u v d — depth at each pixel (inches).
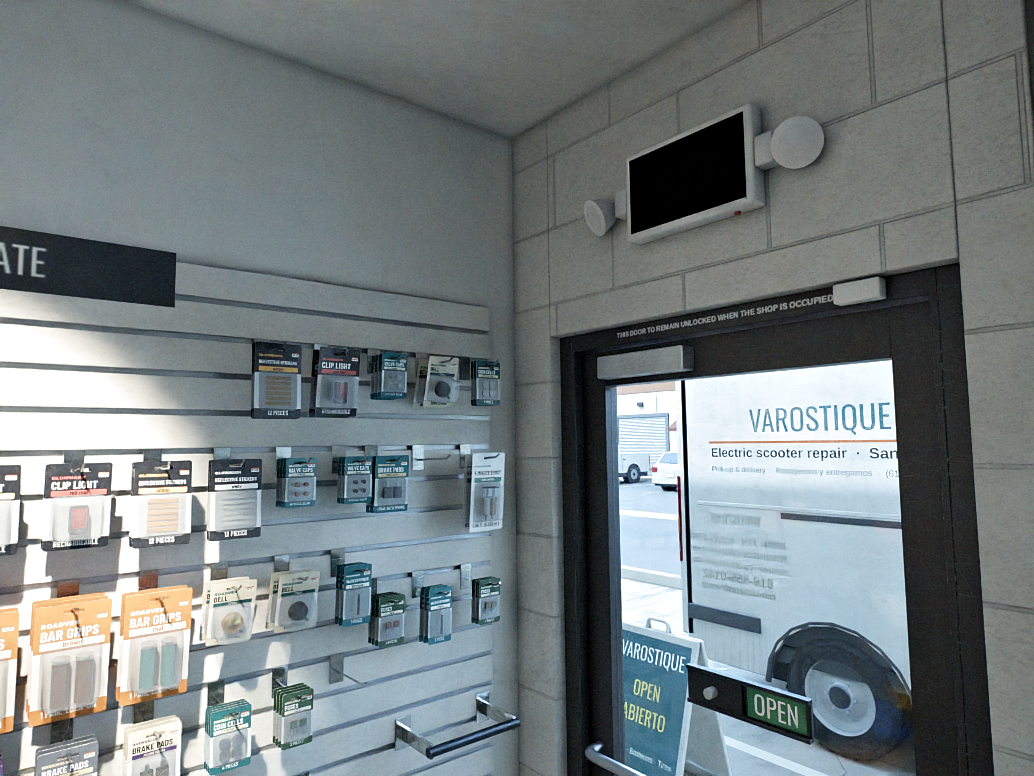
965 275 40.19
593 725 65.88
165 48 53.32
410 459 63.78
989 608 38.52
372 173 64.29
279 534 55.48
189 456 51.57
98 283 48.51
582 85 64.74
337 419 59.42
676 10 53.62
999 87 39.24
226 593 48.77
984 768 39.52
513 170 75.47
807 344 50.48
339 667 57.78
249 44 57.48
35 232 46.34
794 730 50.36
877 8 44.90
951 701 42.12
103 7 50.74
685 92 57.11
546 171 70.99
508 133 74.60
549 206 70.35
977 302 39.64
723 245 53.50
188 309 52.28
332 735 57.09
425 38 56.93
